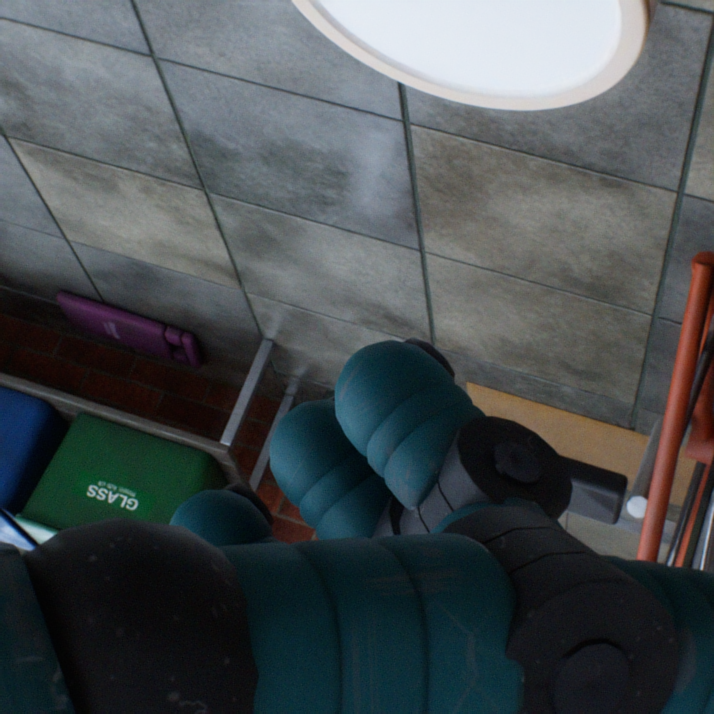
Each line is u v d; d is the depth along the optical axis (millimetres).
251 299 3293
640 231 2394
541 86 364
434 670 107
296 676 102
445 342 3117
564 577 111
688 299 891
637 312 2668
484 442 157
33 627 95
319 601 105
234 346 3624
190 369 3922
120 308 3671
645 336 2743
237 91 2451
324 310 3197
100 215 3160
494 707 109
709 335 878
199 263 3207
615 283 2592
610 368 2934
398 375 161
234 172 2735
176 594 99
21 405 3528
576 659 111
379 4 357
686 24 1871
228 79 2425
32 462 3511
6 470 3452
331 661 104
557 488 157
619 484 1116
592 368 2965
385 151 2456
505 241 2597
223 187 2812
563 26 338
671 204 2283
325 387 3659
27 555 106
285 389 3786
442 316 2998
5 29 2545
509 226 2540
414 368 162
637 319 2691
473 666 108
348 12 364
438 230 2651
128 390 3939
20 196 3225
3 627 95
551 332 2878
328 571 108
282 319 3337
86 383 3960
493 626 109
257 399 3891
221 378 3897
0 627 94
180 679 97
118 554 101
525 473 156
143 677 96
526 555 116
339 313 3181
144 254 3276
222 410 3888
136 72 2517
